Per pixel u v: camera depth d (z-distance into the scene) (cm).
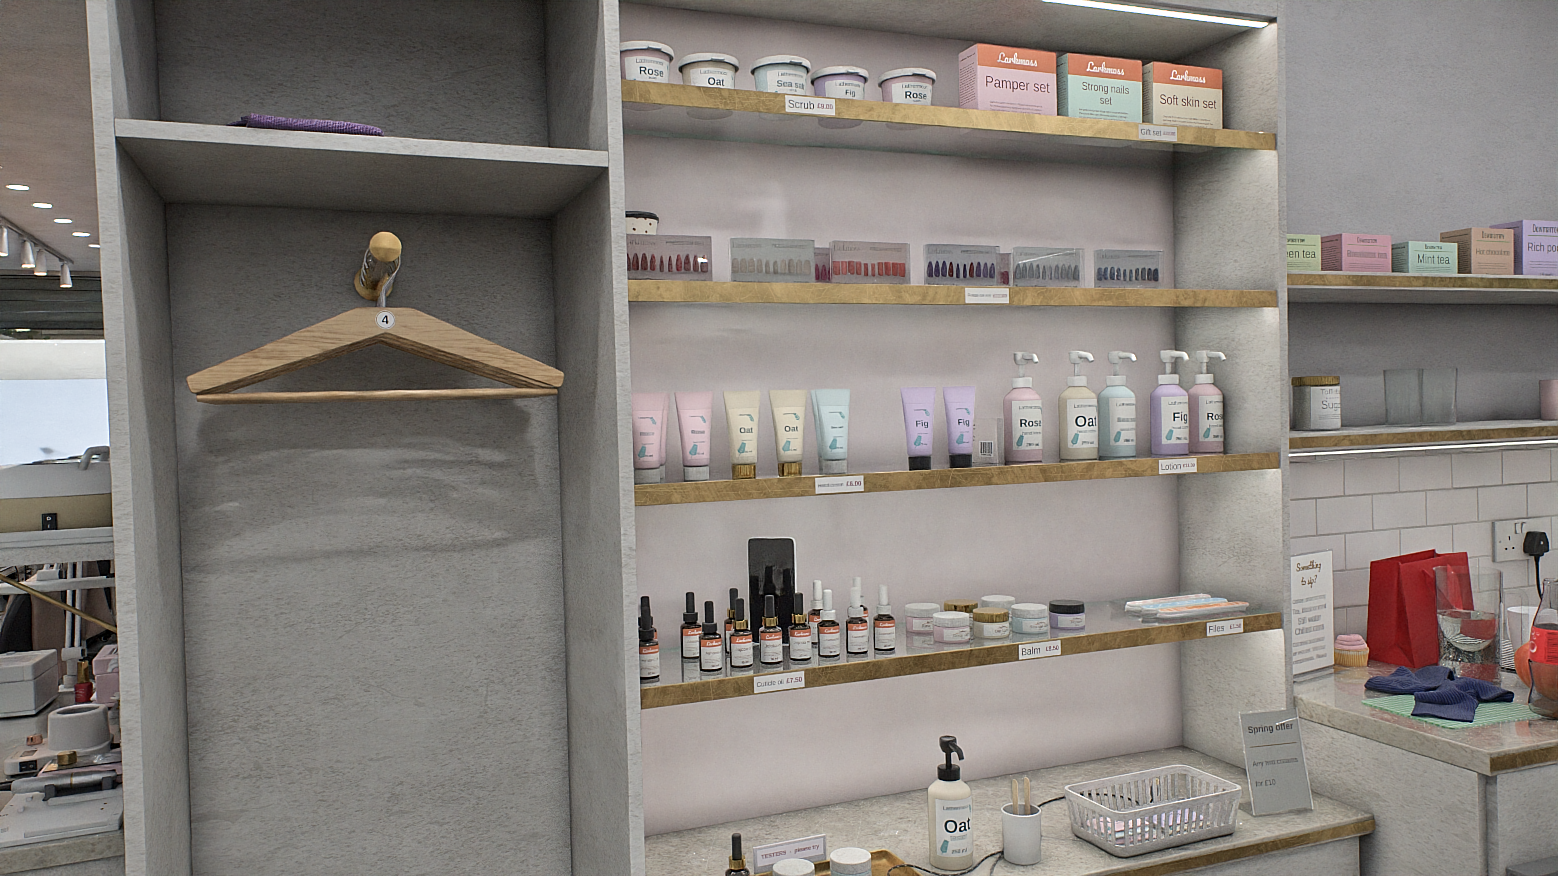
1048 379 200.9
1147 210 208.3
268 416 154.0
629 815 135.5
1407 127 234.2
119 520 115.1
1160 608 190.3
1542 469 249.0
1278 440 189.2
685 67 161.6
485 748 165.6
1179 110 191.2
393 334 133.3
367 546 159.0
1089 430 185.1
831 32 183.9
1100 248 204.6
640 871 136.2
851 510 186.8
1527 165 247.5
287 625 155.4
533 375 139.4
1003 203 196.7
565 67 154.1
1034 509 200.2
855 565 187.2
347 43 157.0
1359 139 229.3
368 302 158.5
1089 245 203.7
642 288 147.8
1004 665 198.4
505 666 166.4
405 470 160.7
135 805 116.2
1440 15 237.0
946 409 173.7
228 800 153.1
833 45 184.1
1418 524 235.5
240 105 152.2
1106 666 206.6
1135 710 209.2
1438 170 237.7
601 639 146.4
